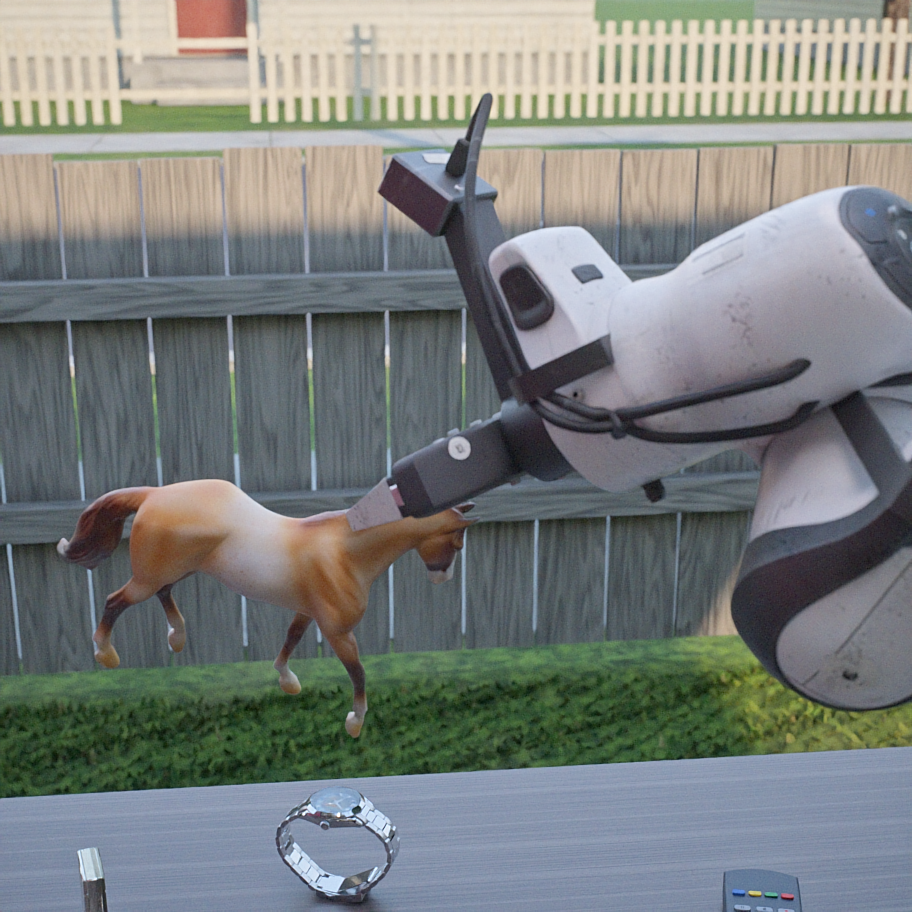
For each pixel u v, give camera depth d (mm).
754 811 1122
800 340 600
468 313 2954
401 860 1061
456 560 3117
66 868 1053
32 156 2758
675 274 649
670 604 3211
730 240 628
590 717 2985
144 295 2818
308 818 994
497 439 715
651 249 2960
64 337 2869
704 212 2950
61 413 2915
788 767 1183
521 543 3123
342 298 2867
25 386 2889
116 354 2892
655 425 650
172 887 1031
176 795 1145
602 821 1109
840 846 1077
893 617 580
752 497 3107
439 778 1168
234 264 2866
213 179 2811
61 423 2921
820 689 611
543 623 3187
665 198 2931
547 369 661
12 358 2869
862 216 595
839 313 589
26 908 1008
